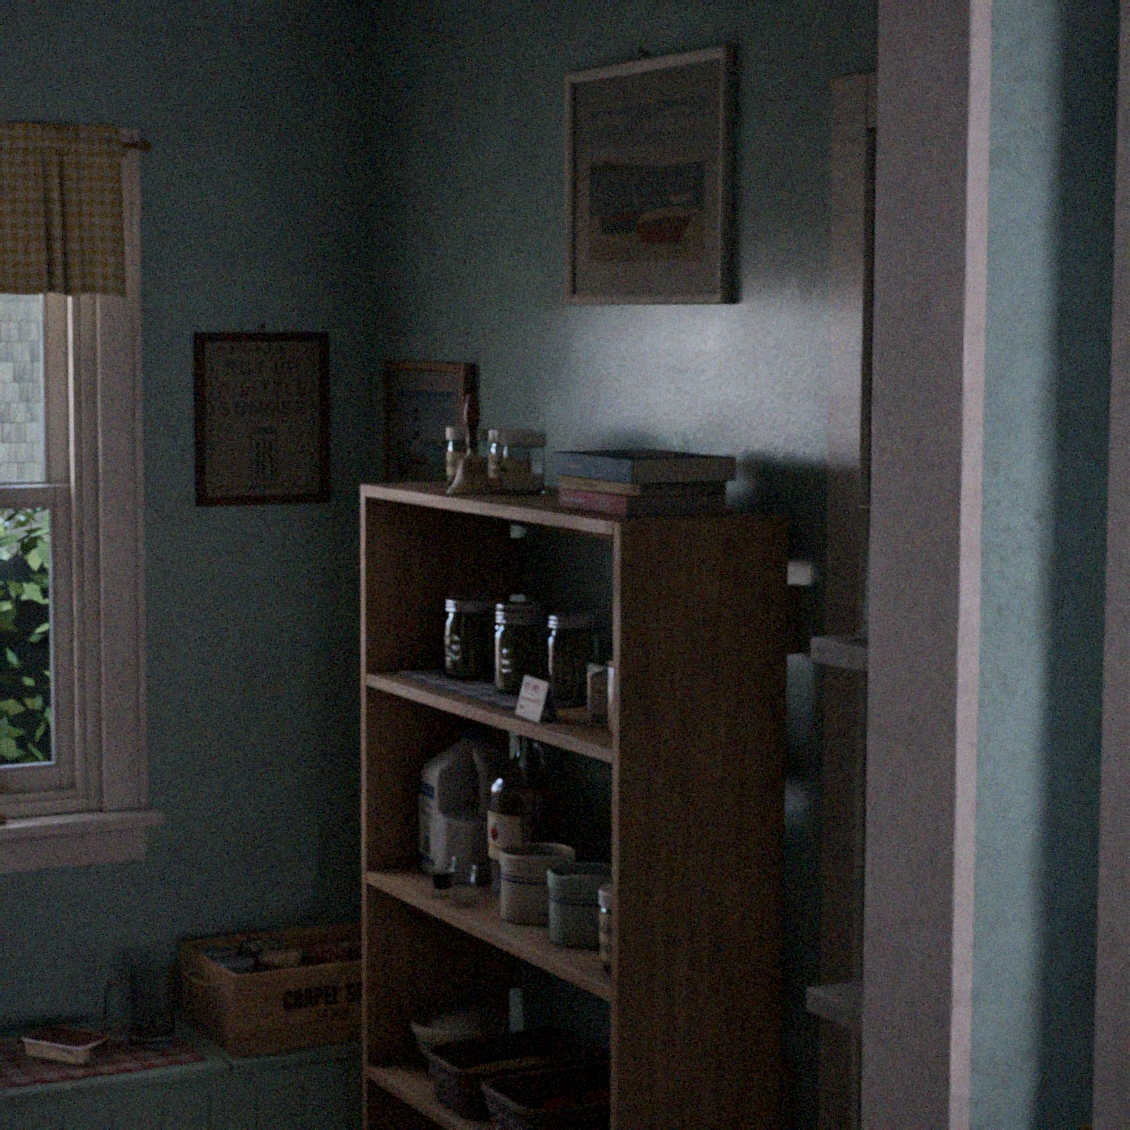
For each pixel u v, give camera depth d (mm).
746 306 3743
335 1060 4671
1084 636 1777
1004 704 1749
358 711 5032
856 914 3534
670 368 3946
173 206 4764
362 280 4955
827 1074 3608
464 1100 4065
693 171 3845
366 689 4300
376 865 4338
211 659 4878
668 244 3920
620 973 3555
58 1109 4430
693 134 3840
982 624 1735
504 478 4035
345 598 4998
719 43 3779
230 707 4905
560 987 4363
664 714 3551
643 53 3979
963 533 1715
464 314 4587
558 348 4272
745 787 3625
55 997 4791
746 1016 3660
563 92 4218
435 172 4670
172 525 4818
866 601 1959
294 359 4895
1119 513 1650
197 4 4751
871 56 3437
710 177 3803
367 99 4927
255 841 4953
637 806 3544
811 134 3573
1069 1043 1803
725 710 3598
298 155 4871
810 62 3568
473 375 4553
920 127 1736
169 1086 4523
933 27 1718
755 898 3649
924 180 1735
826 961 3598
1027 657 1755
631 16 4008
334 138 4902
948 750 1737
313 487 4937
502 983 4473
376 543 4285
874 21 3427
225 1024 4614
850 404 3488
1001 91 1703
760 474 3728
